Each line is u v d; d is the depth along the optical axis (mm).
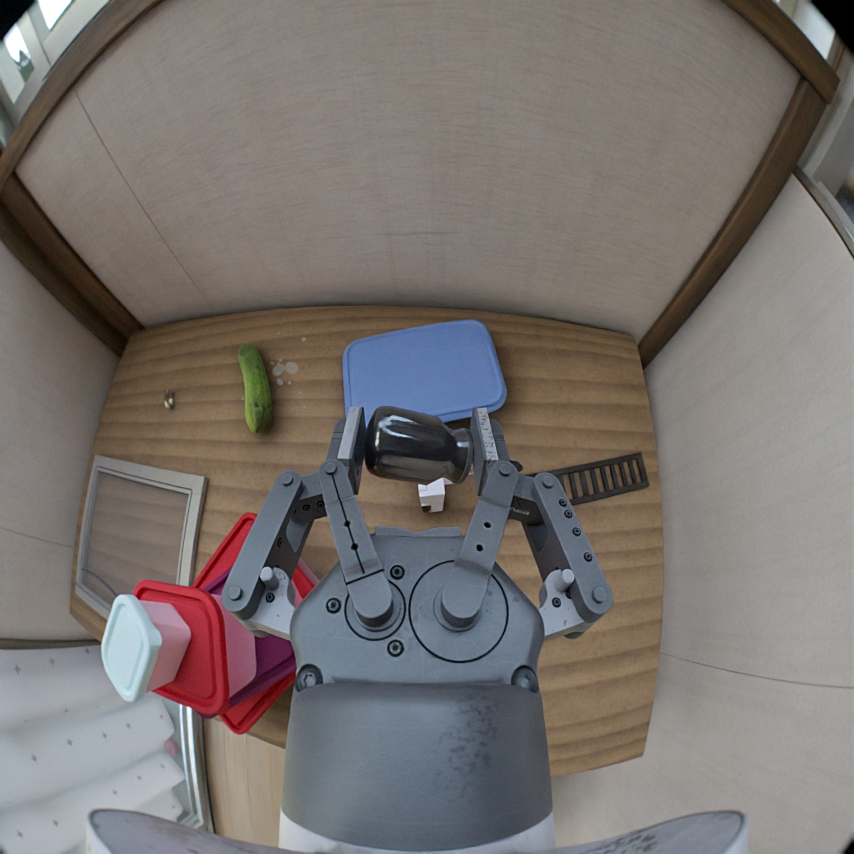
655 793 276
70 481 454
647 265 370
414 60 191
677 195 253
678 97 145
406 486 436
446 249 427
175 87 160
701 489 392
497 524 106
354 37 164
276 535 106
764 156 132
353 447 140
